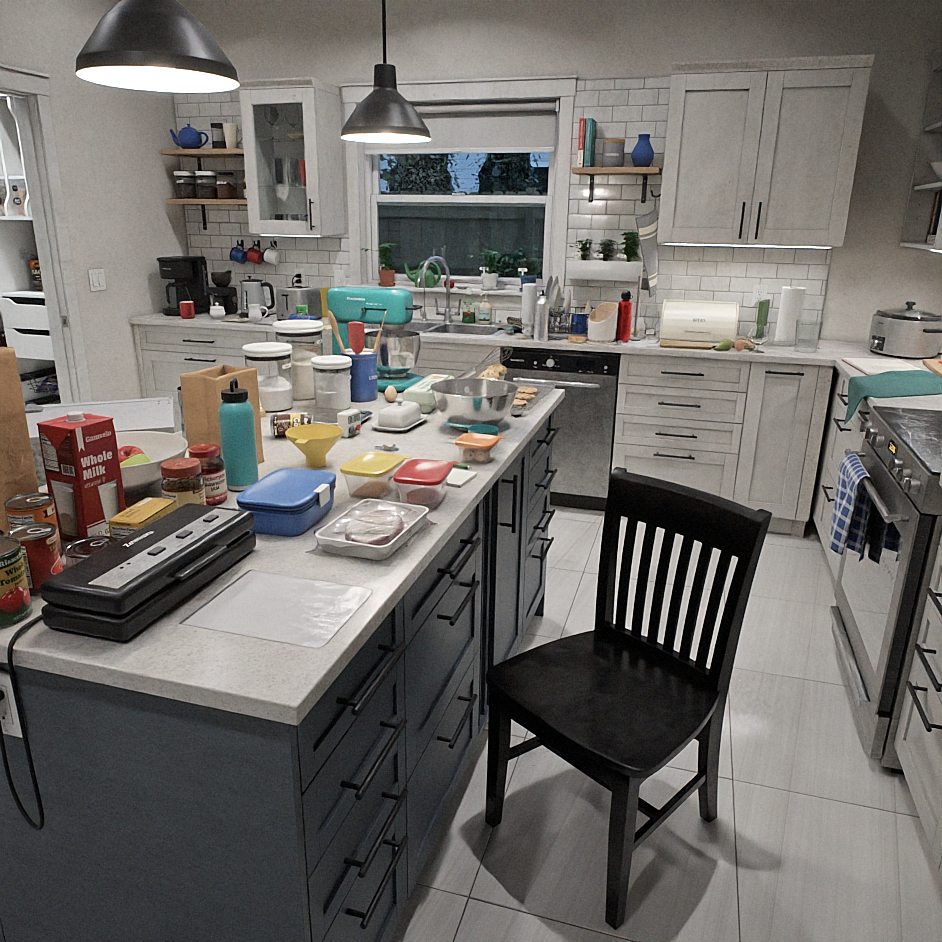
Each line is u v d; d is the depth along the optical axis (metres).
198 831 1.132
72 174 4.000
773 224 3.659
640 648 1.977
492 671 1.875
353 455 1.980
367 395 2.541
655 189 4.051
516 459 2.238
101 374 4.341
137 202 4.475
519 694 1.787
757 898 1.786
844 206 3.545
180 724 1.076
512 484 2.257
